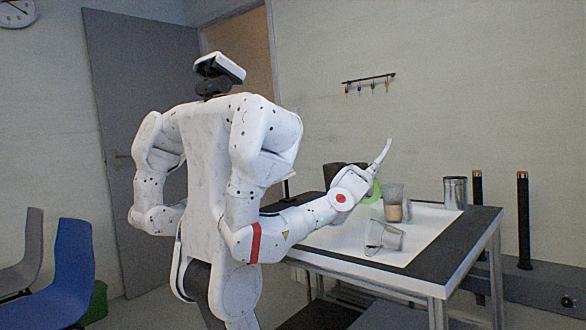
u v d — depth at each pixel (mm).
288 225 812
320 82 2036
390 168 1812
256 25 3491
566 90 1296
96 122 2342
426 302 713
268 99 3624
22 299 1497
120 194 2304
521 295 1314
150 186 989
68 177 2217
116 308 2268
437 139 1630
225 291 801
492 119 1468
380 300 1360
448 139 1597
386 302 1342
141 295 2416
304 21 2053
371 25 1772
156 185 1001
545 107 1344
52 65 2154
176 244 924
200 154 862
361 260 824
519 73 1383
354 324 1219
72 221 1529
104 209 2381
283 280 2436
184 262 919
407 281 724
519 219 1346
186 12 2841
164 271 2546
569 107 1297
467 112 1528
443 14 1538
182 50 2661
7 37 1992
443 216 1104
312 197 1552
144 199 986
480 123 1500
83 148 2282
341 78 1936
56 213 2168
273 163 721
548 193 1376
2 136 1972
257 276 883
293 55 2146
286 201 1486
